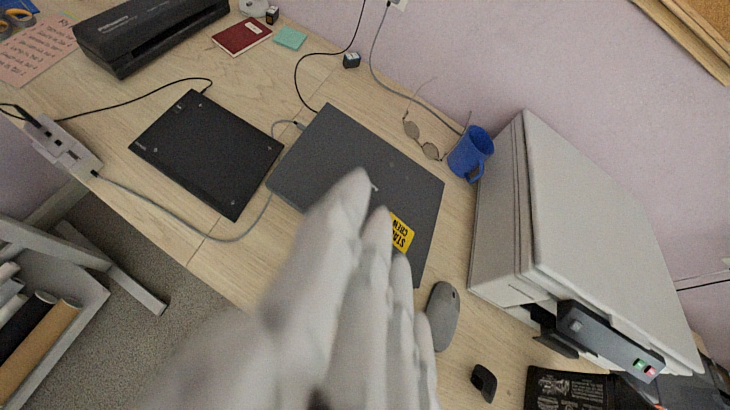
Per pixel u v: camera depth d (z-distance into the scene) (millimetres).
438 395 336
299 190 404
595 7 385
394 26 589
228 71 508
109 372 656
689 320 793
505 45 505
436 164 572
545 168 411
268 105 498
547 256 307
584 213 390
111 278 776
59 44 396
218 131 420
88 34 354
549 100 536
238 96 484
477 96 618
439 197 494
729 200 467
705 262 601
